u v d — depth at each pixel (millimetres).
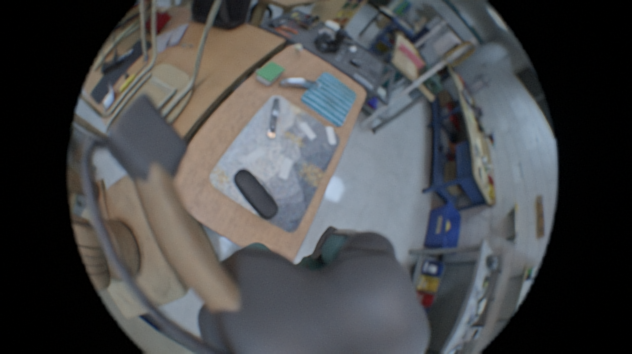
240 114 563
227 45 637
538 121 720
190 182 450
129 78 380
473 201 1650
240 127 553
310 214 568
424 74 1108
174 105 460
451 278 1457
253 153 545
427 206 1969
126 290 195
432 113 2754
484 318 641
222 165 499
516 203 1010
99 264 94
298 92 679
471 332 554
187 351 444
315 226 1364
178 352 376
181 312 758
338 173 1566
